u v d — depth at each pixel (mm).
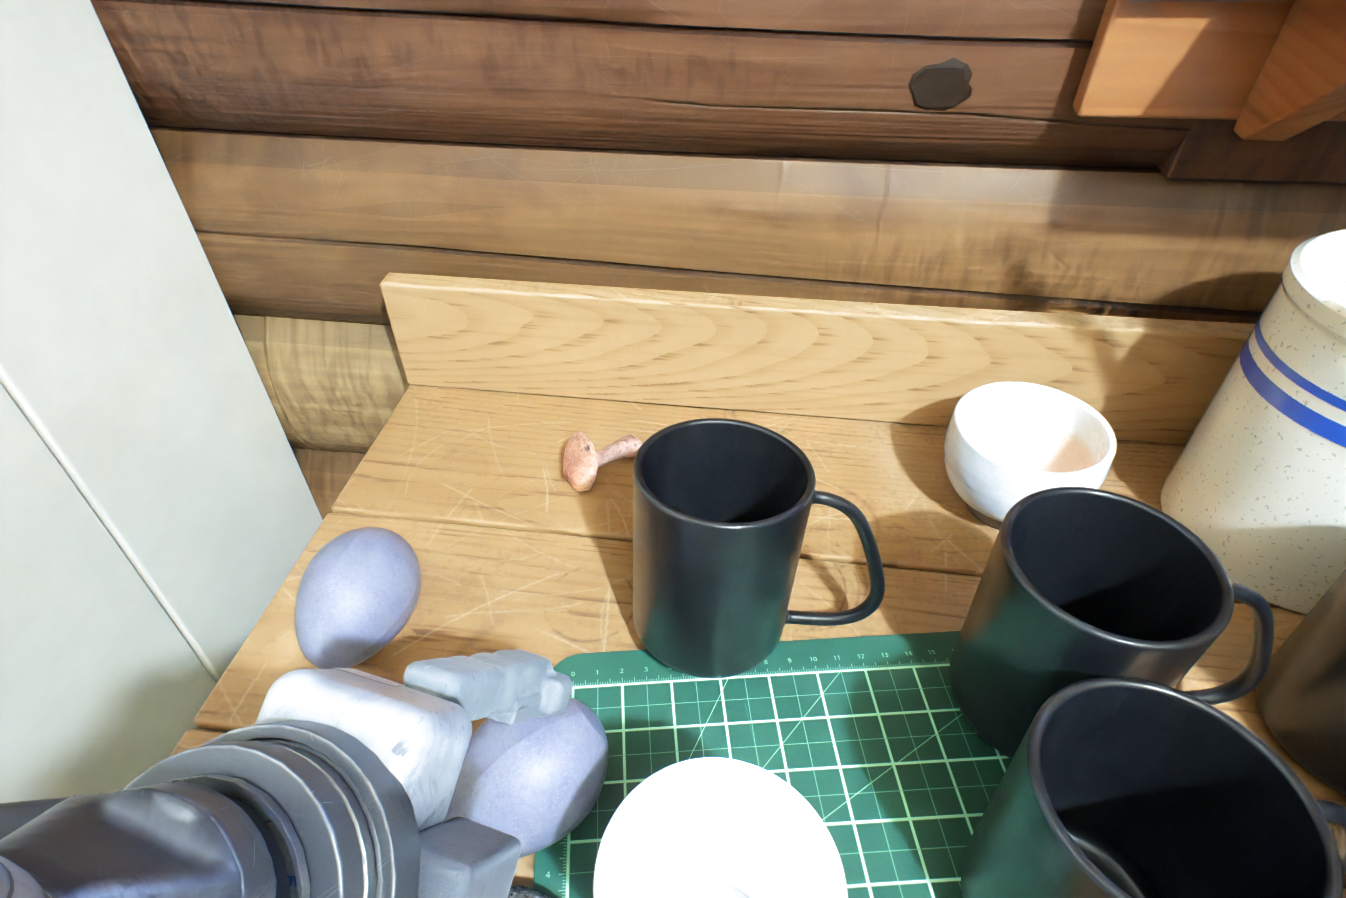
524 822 311
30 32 447
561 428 565
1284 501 409
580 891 332
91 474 508
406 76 495
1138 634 367
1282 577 428
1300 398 388
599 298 530
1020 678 333
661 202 529
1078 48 431
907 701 396
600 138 516
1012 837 269
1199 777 286
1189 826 296
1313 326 376
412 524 496
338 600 387
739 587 354
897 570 463
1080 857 236
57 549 489
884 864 339
